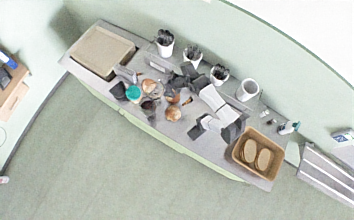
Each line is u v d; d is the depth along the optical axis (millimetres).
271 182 932
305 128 1054
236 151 983
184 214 1542
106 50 1120
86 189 1526
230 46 861
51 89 1796
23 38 1118
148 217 1499
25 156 1536
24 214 1288
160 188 1620
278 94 953
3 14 824
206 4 703
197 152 968
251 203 1622
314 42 544
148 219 1491
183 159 1747
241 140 1009
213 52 979
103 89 1052
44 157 1574
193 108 1061
